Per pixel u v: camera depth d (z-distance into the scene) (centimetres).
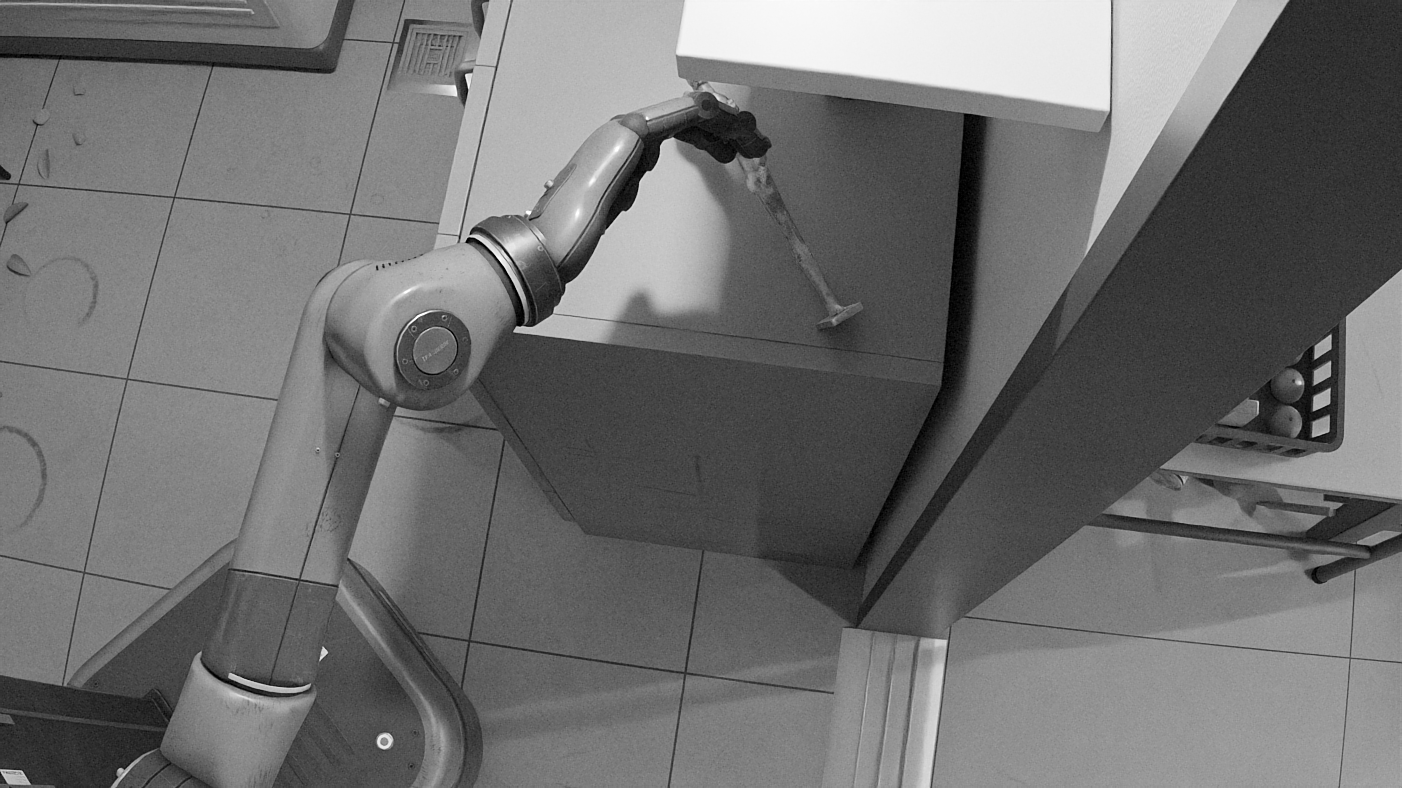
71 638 189.6
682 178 104.2
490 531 191.3
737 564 188.6
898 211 102.7
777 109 105.4
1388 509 160.5
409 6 214.3
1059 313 63.7
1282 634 182.2
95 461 196.6
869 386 101.7
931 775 179.9
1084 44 57.4
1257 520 186.7
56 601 191.2
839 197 103.2
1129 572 185.8
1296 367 117.2
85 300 203.5
